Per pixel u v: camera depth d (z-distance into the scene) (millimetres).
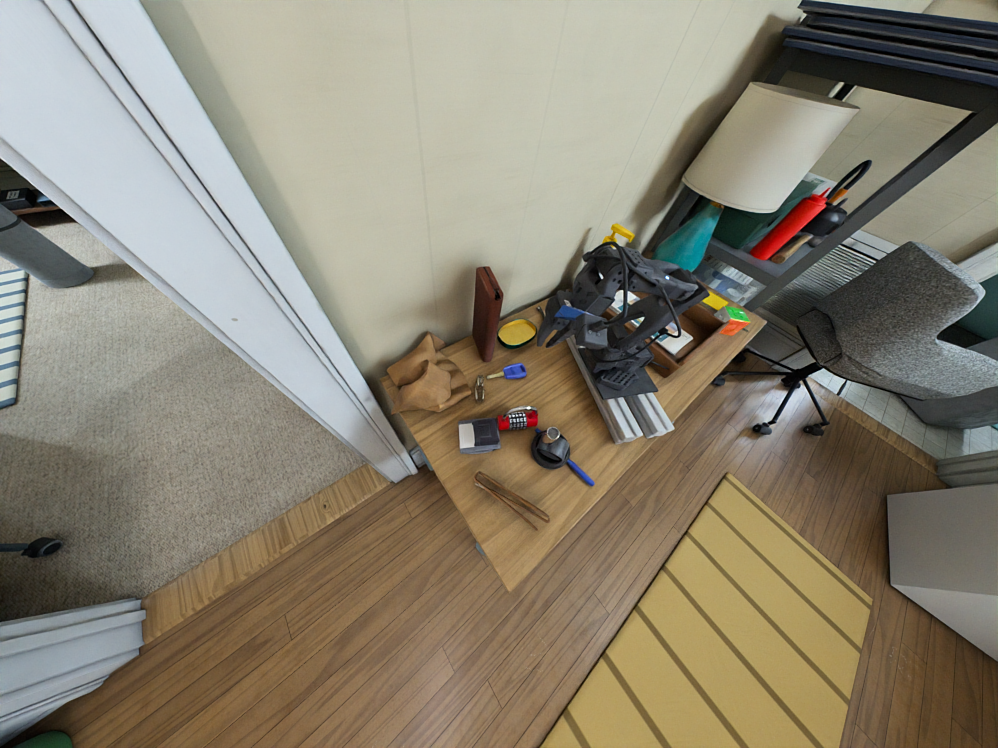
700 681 906
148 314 1516
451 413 514
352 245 344
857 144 1220
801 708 894
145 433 1160
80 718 733
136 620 821
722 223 823
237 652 832
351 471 1165
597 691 863
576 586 1021
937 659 1015
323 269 343
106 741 717
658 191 743
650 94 468
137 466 1087
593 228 674
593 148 478
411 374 471
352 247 346
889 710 920
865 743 869
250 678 805
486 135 347
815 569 1141
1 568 879
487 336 512
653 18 371
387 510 1096
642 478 1290
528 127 374
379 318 459
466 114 316
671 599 1024
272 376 412
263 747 739
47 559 903
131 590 884
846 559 1183
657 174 675
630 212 732
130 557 929
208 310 284
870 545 1229
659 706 862
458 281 513
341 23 214
